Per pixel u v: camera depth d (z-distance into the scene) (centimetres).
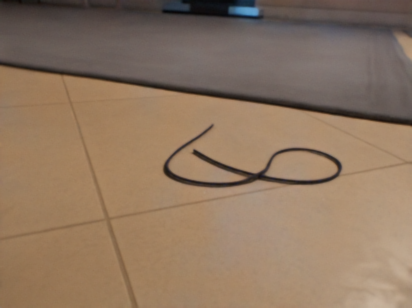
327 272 28.5
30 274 27.1
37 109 62.5
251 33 187.5
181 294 25.9
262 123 60.5
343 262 29.7
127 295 25.6
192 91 76.0
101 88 77.0
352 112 65.3
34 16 229.1
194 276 27.6
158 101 69.8
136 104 67.5
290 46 146.9
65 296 25.3
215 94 74.4
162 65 98.5
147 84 79.5
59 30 165.4
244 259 29.5
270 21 267.1
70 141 50.3
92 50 118.0
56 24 189.4
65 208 35.2
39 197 36.8
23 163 43.6
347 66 108.3
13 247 29.7
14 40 131.3
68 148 48.1
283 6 303.7
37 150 47.2
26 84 77.5
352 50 141.1
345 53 133.4
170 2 337.9
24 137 51.0
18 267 27.7
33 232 31.6
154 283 26.7
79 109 63.4
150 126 57.1
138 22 219.8
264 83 83.1
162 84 78.4
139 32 171.1
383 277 28.3
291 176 43.3
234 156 47.9
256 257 29.8
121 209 35.5
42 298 25.1
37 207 35.2
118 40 142.7
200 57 114.2
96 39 142.7
